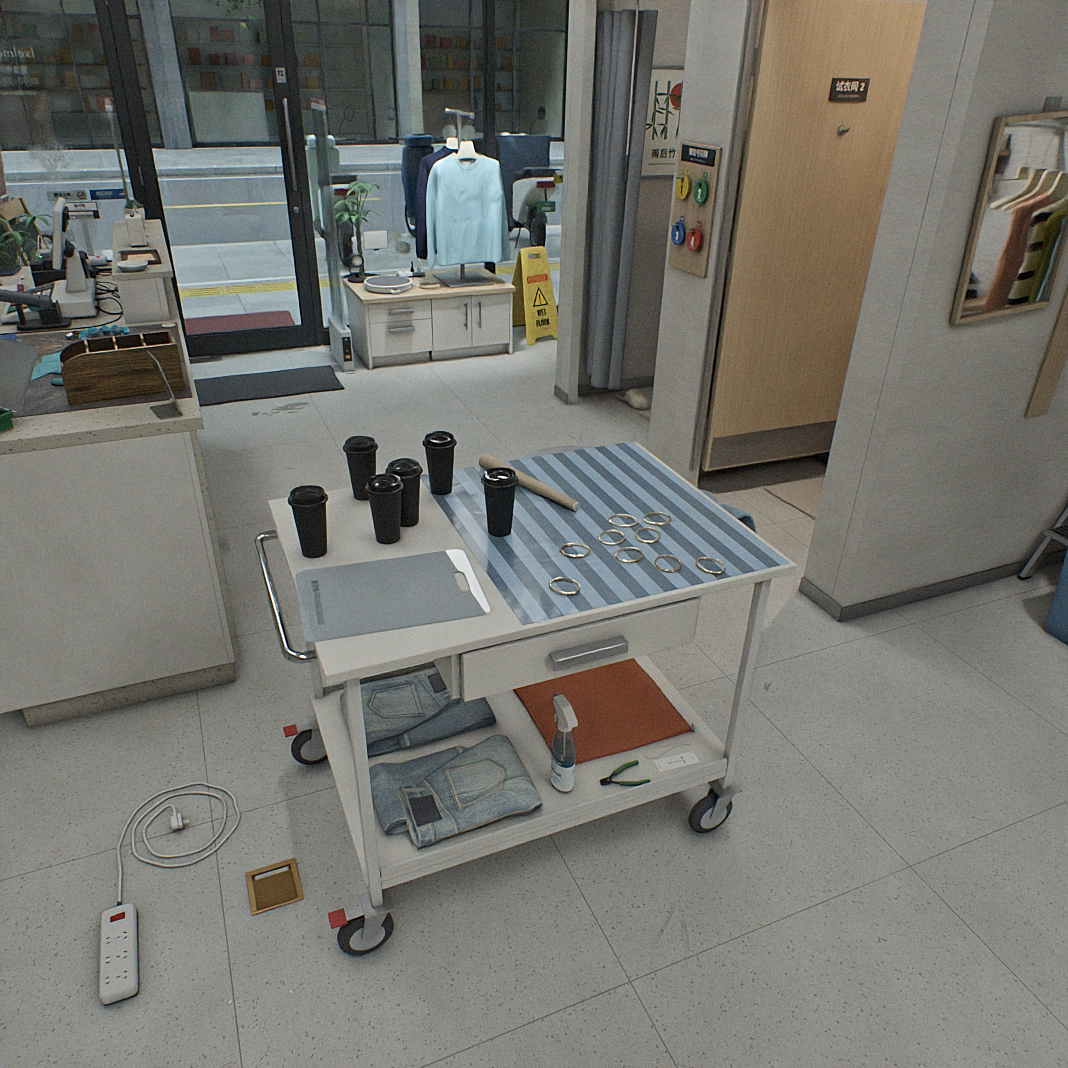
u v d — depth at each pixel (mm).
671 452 3882
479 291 5328
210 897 1989
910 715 2591
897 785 2339
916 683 2725
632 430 4531
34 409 2239
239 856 2092
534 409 4773
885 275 2545
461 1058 1681
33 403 2276
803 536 3555
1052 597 3182
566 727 1874
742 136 3116
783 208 3280
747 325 3480
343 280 5496
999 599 3165
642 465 2196
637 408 4795
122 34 4520
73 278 3041
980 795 2312
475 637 1536
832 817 2235
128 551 2317
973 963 1879
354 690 1508
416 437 4393
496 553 1795
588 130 4148
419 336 5329
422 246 5399
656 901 2002
